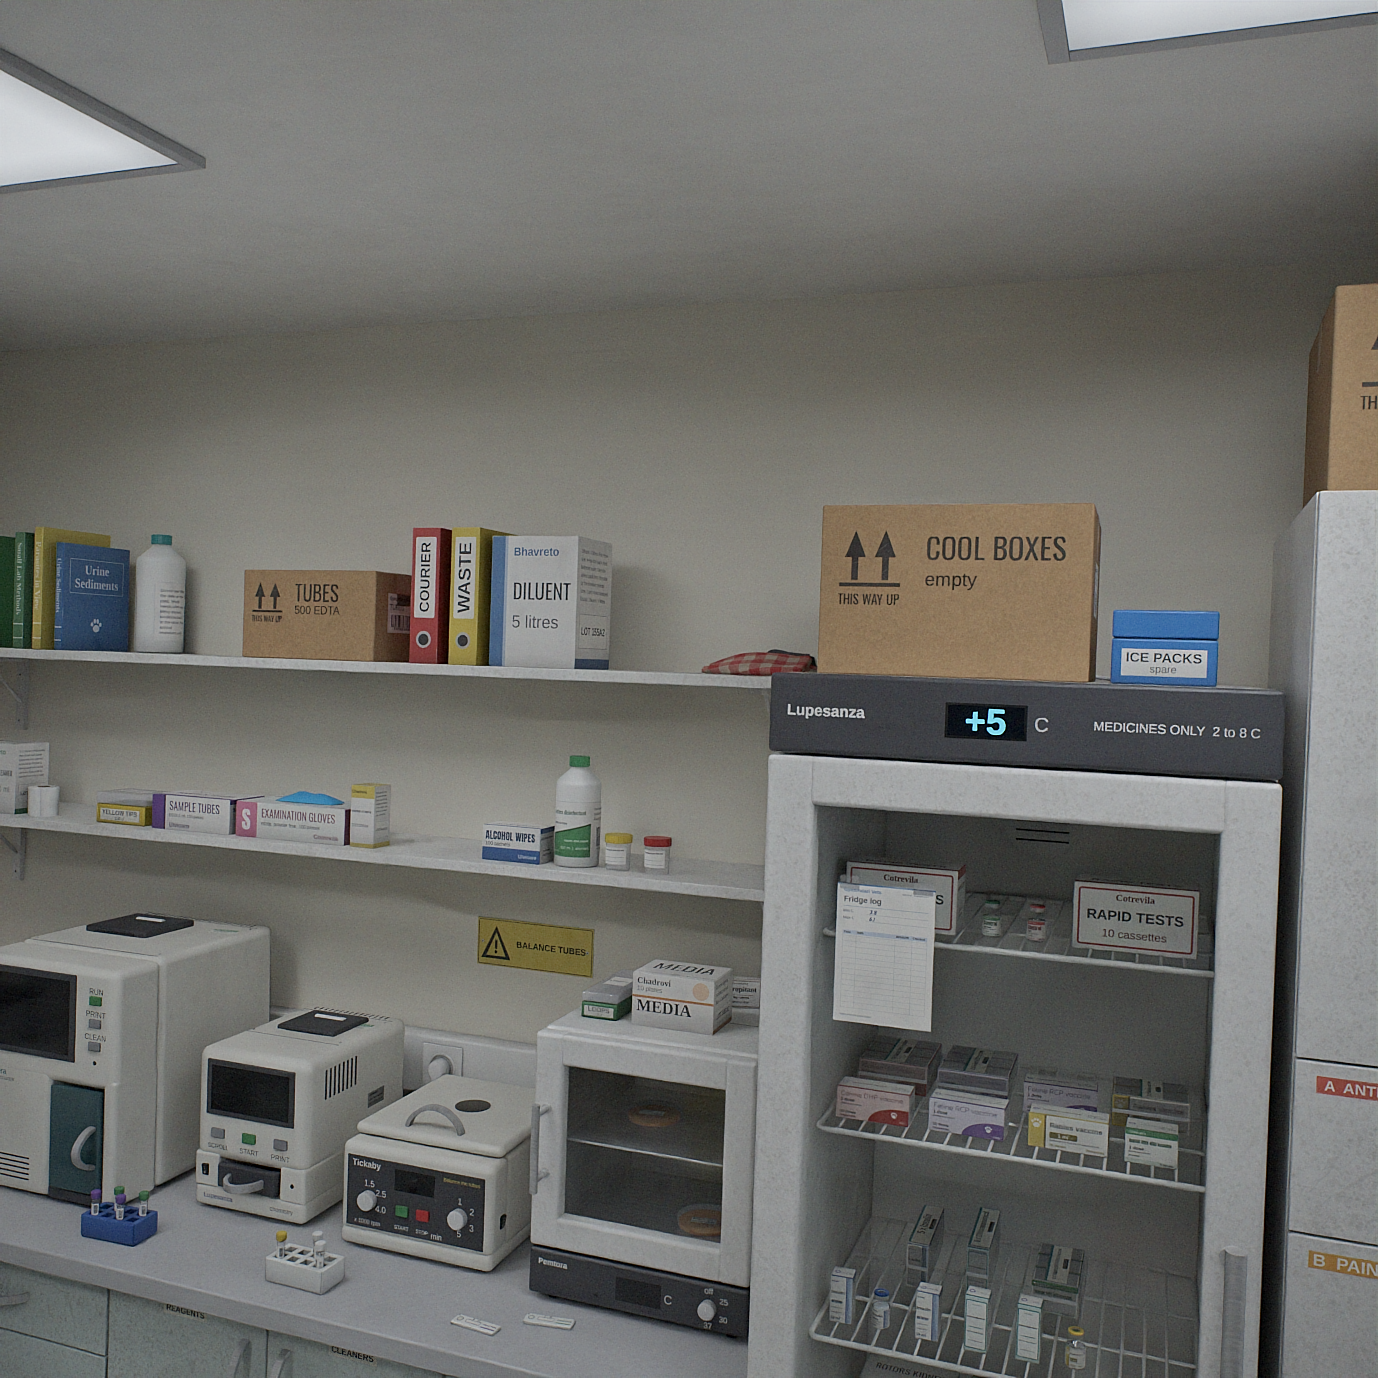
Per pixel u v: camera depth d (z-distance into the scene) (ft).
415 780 8.146
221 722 8.663
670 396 7.535
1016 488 6.860
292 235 6.465
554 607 7.011
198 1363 6.395
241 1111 7.011
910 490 7.055
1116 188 5.474
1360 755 4.541
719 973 6.383
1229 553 6.502
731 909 7.426
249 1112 6.993
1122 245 6.198
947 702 5.008
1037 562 5.231
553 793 7.814
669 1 4.043
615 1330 5.985
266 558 8.528
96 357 9.013
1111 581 6.697
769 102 4.747
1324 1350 4.593
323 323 8.195
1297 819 4.832
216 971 7.699
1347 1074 4.561
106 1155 6.995
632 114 4.892
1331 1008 4.578
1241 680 6.486
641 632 7.608
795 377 7.274
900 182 5.488
